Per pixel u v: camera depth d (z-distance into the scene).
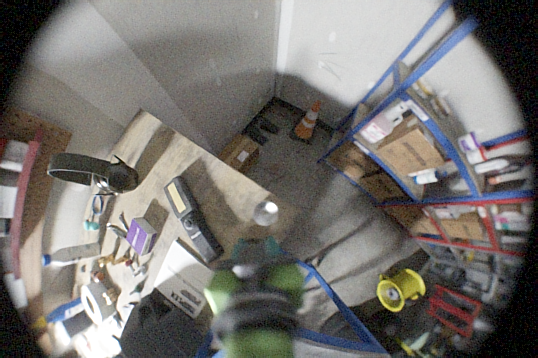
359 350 0.144
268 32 0.483
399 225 1.036
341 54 0.487
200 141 0.730
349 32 0.342
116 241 0.219
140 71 0.216
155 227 0.227
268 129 1.202
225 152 0.978
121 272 0.203
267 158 1.193
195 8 0.177
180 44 0.250
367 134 0.587
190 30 0.232
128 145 0.267
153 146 0.261
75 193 0.189
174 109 0.432
